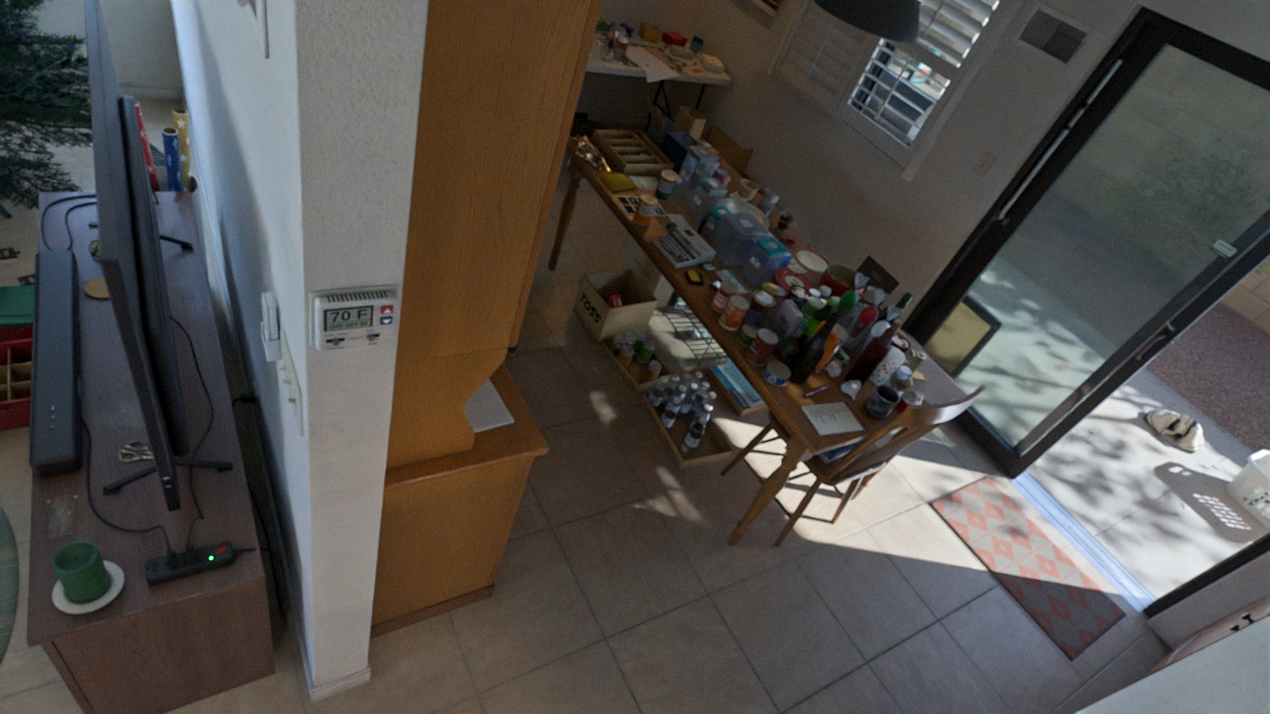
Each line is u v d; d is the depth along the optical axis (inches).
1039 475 144.77
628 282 140.38
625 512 105.57
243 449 94.16
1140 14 111.69
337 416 44.94
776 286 105.32
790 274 114.31
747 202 131.12
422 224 44.53
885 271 156.04
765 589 102.90
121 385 70.16
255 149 45.95
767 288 100.91
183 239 88.10
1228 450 177.11
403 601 78.88
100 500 61.19
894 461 133.90
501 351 57.37
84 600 54.58
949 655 104.16
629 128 214.38
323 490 49.75
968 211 138.33
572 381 123.33
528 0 37.45
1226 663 40.09
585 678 85.19
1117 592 125.54
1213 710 40.65
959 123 137.33
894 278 154.78
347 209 34.59
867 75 152.84
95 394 68.57
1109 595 124.32
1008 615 113.58
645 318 135.42
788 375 91.95
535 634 87.36
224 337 107.26
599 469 110.27
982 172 134.62
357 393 44.31
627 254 150.46
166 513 62.06
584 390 122.56
